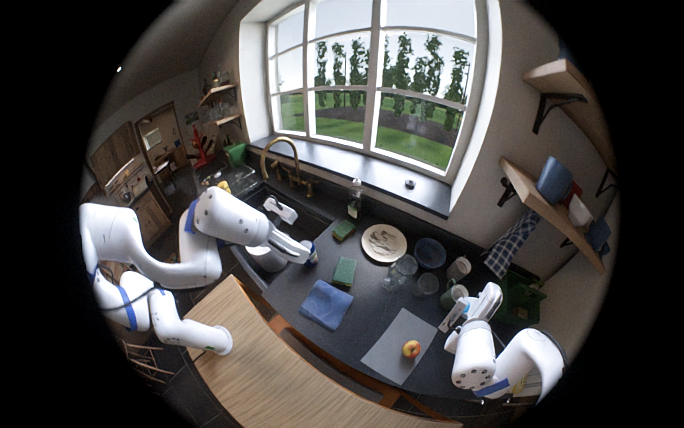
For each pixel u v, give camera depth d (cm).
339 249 63.7
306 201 86.0
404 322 41.0
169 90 82.8
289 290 48.5
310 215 84.4
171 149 299.5
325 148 97.8
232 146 109.8
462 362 10.5
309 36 57.1
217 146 168.2
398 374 26.9
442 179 73.2
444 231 59.4
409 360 30.3
